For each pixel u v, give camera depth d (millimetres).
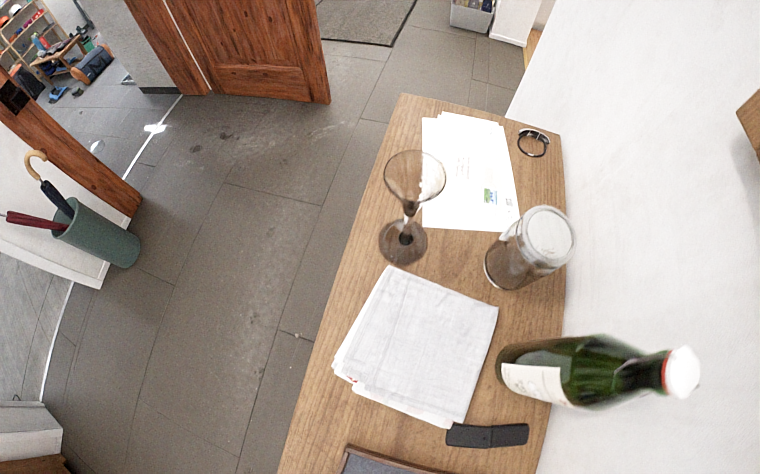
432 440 311
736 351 110
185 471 834
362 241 417
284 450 301
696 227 181
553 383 208
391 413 325
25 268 1144
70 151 830
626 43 306
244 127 1551
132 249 1172
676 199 213
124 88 1826
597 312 315
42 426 679
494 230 426
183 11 1063
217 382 1011
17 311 1016
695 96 183
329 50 1854
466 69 1781
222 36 1223
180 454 864
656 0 220
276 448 919
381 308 370
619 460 182
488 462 296
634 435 181
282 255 1242
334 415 323
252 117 1583
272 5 1031
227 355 1060
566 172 493
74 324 1044
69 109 1806
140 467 805
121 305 1113
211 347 1069
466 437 303
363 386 333
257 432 940
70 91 1954
